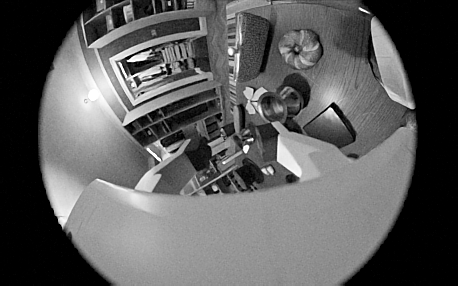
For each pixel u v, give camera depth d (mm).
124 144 1791
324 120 187
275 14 152
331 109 162
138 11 635
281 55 223
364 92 91
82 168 505
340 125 154
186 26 1371
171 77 2665
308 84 205
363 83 86
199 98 2410
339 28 66
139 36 1017
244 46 185
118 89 1361
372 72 54
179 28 1335
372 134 96
